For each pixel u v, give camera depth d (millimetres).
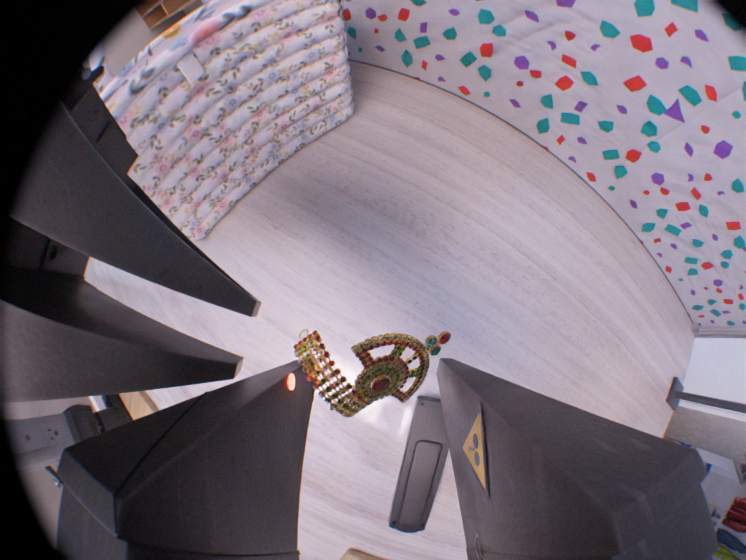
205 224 216
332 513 257
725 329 268
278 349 252
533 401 51
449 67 230
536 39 131
